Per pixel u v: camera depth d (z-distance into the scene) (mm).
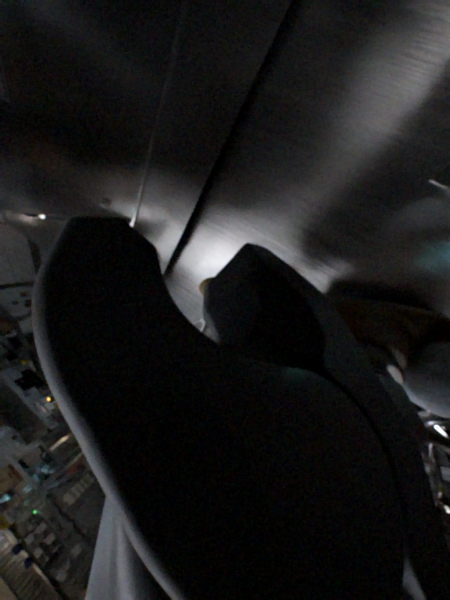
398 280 177
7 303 2891
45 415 3229
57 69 83
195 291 315
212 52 117
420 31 115
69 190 123
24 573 2040
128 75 99
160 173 159
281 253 217
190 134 150
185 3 94
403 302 183
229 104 152
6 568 2003
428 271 164
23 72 78
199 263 283
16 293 2874
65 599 2066
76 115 98
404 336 124
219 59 122
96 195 137
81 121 101
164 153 147
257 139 178
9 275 2583
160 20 92
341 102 143
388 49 123
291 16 135
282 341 69
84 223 52
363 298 198
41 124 92
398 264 171
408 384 118
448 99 121
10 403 3166
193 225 257
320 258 200
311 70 142
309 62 141
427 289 170
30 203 114
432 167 137
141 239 54
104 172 129
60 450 1262
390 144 141
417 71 121
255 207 207
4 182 99
